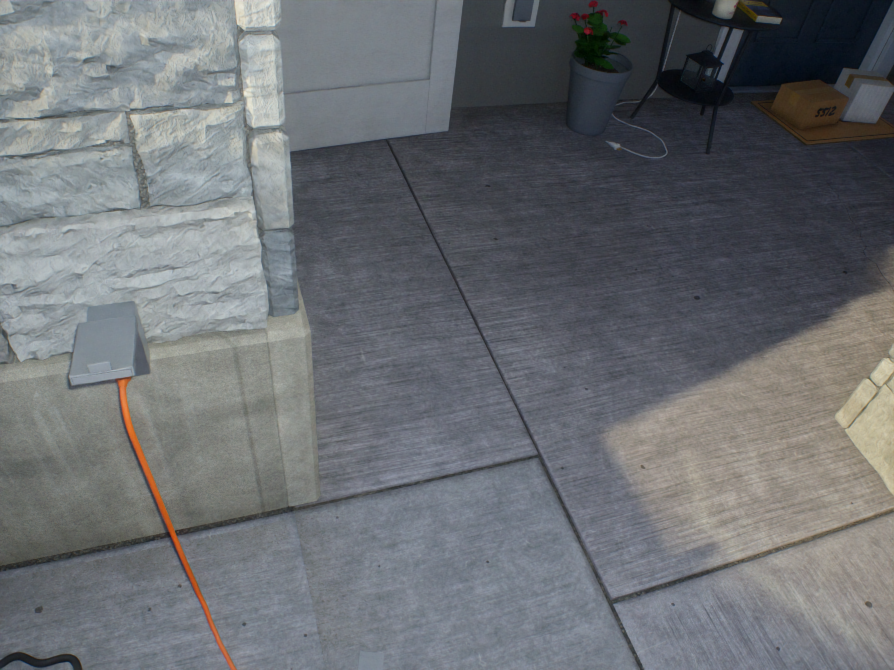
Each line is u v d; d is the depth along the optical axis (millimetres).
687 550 1563
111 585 1366
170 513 1405
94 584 1363
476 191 2520
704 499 1667
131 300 1022
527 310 2088
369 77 2504
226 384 1186
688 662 1378
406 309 2035
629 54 3049
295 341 1164
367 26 2364
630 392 1893
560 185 2611
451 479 1637
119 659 1268
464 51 2799
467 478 1642
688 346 2050
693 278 2289
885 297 2335
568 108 2897
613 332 2058
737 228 2535
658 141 2953
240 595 1383
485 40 2795
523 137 2846
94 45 759
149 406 1164
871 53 3536
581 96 2790
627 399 1874
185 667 1272
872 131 3275
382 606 1400
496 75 2929
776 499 1687
